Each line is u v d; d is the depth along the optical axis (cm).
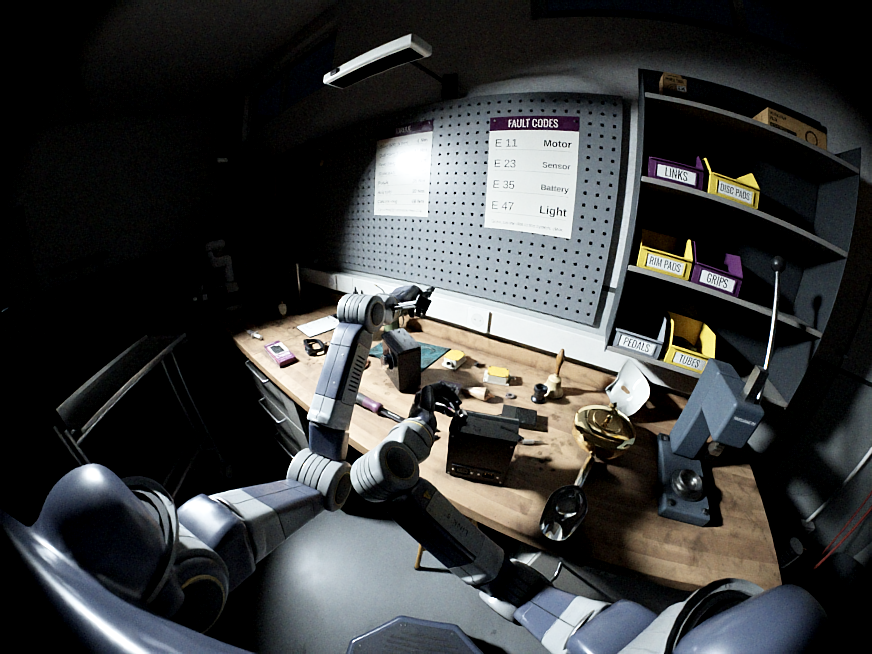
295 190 141.9
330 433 38.9
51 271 80.1
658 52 38.5
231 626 50.2
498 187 83.4
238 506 19.8
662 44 36.2
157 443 124.5
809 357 31.1
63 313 99.4
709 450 38.7
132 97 80.1
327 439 38.9
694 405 49.6
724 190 36.3
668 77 35.5
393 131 94.7
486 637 67.4
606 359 80.0
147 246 174.8
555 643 13.9
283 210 155.6
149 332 197.4
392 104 91.5
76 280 108.4
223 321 121.2
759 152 33.0
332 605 74.8
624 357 76.3
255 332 107.4
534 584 27.6
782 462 48.6
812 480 37.9
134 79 63.4
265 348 96.5
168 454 120.6
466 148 83.4
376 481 27.3
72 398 42.2
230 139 183.8
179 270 217.1
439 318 110.9
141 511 8.1
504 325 96.5
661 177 44.3
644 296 70.2
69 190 76.1
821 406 36.5
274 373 85.0
